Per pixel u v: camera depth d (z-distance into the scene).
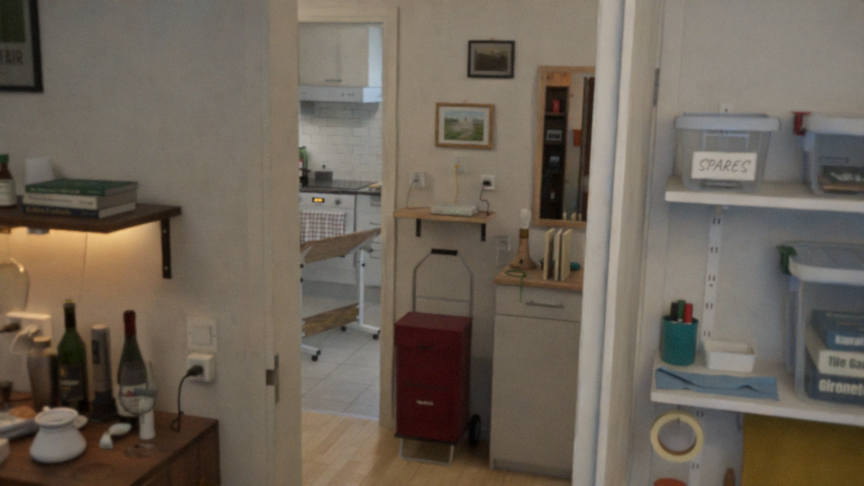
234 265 2.250
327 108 7.283
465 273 4.226
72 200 2.049
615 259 1.012
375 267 6.803
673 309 1.855
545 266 3.776
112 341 2.401
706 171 1.612
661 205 1.907
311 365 5.403
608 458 1.118
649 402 1.995
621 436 1.504
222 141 2.194
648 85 1.518
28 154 2.365
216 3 2.130
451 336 3.902
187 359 2.304
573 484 1.093
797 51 1.788
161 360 2.367
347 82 6.852
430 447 4.249
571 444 3.855
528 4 3.910
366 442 4.291
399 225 4.276
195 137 2.213
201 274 2.282
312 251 5.503
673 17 1.830
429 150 4.164
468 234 4.186
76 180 2.178
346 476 3.925
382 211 4.273
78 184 2.104
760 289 1.895
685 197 1.614
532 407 3.874
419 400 4.008
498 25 3.964
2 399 2.313
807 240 1.850
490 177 4.070
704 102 1.857
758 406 1.647
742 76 1.826
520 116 4.012
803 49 1.785
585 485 1.089
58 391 2.353
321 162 7.388
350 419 4.572
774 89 1.814
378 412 4.675
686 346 1.845
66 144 2.325
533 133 4.009
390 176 4.228
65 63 2.280
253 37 2.104
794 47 1.789
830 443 1.835
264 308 2.233
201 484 2.256
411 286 4.318
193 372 2.268
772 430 1.866
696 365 1.863
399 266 4.316
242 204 2.211
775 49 1.799
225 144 2.193
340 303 6.872
